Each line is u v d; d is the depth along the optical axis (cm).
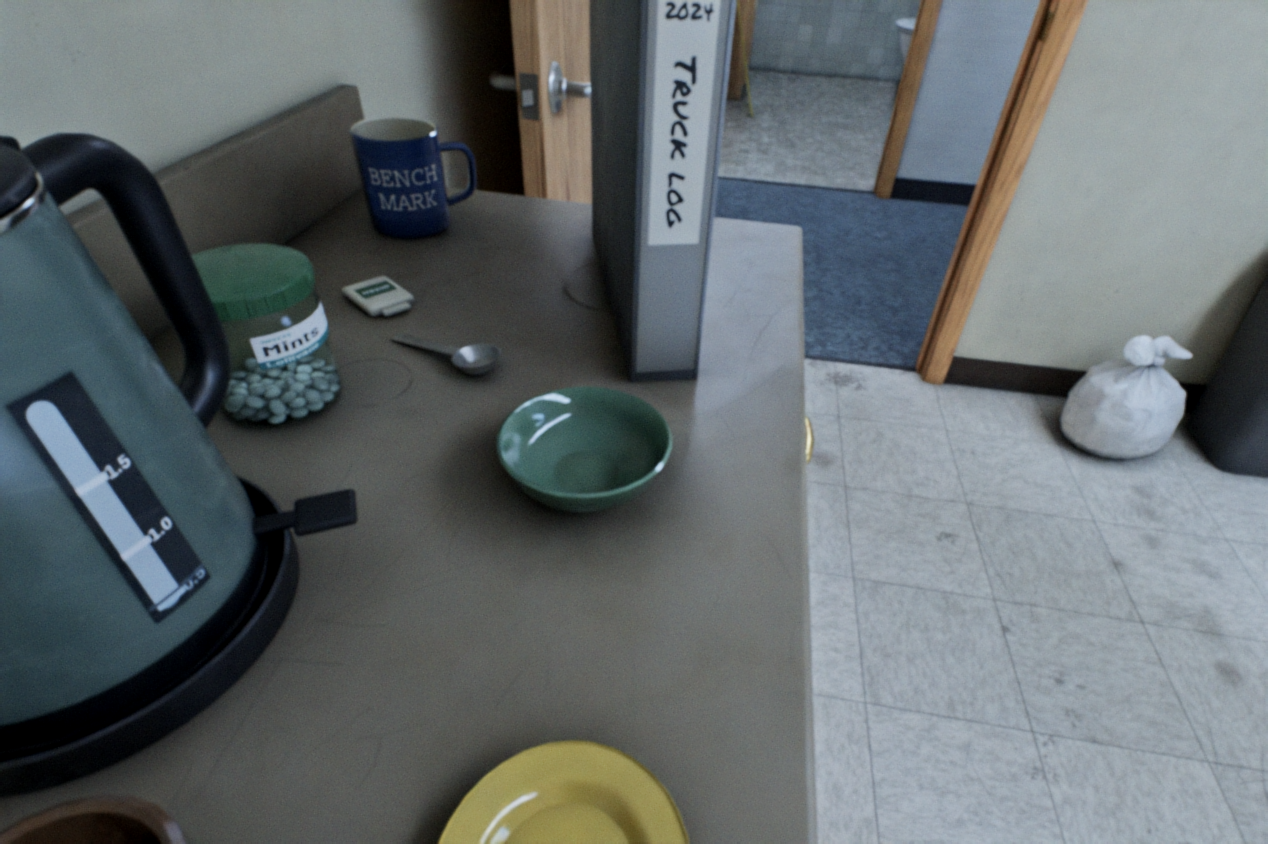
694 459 48.4
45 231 25.1
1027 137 176.5
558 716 33.5
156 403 29.7
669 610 38.5
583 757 30.7
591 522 43.3
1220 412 197.8
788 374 57.3
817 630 148.0
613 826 29.5
